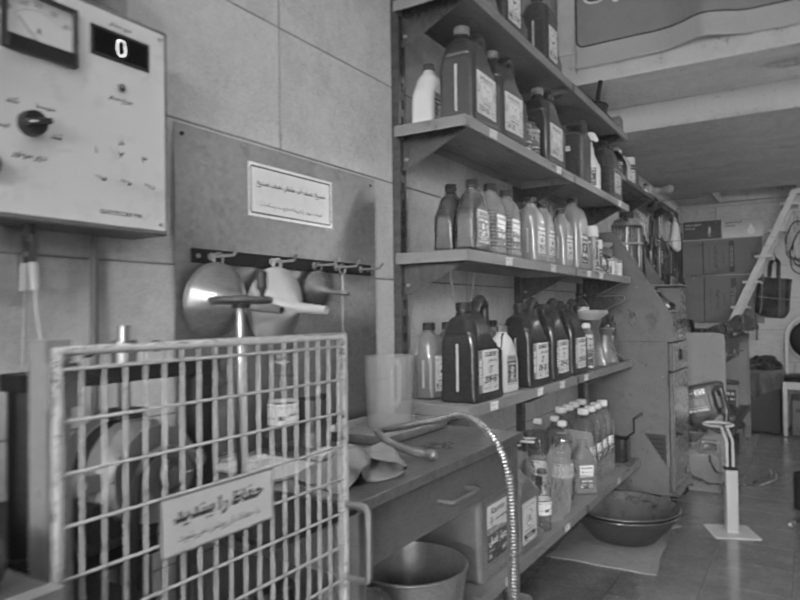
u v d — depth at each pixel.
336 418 1.719
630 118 3.725
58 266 1.104
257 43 1.515
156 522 0.793
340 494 0.901
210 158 1.373
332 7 1.758
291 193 1.585
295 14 1.630
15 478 0.707
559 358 2.489
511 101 2.137
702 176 5.004
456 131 1.899
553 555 2.869
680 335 3.652
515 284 2.791
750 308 6.121
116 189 1.083
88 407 1.145
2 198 0.930
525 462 2.260
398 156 1.980
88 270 1.149
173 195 1.305
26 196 0.959
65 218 1.008
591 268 2.893
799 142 4.017
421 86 2.008
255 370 1.472
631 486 3.541
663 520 2.865
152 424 0.816
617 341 3.607
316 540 1.104
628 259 3.580
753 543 3.009
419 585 1.460
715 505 3.598
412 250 2.088
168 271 1.292
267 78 1.540
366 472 1.171
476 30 2.166
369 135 1.893
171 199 1.301
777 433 5.650
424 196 2.160
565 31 3.305
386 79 1.977
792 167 4.727
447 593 1.493
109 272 1.184
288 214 1.575
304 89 1.652
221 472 1.255
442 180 2.266
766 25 2.839
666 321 3.476
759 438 5.440
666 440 3.472
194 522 0.684
